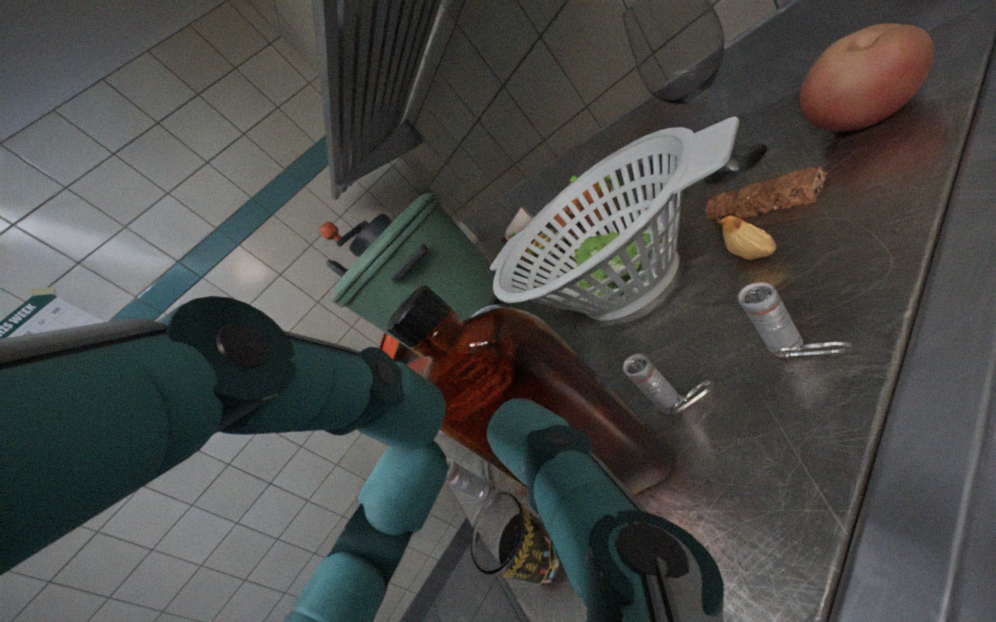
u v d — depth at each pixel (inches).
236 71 41.08
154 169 37.90
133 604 38.33
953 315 6.85
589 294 12.47
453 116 35.39
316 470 46.71
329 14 15.89
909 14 12.87
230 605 42.59
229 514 42.21
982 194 7.92
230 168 41.11
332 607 2.73
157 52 37.69
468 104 32.58
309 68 44.69
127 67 36.61
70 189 34.94
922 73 10.14
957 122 9.54
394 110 35.86
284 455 44.83
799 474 6.92
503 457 3.63
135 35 36.81
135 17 36.76
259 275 42.86
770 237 10.65
